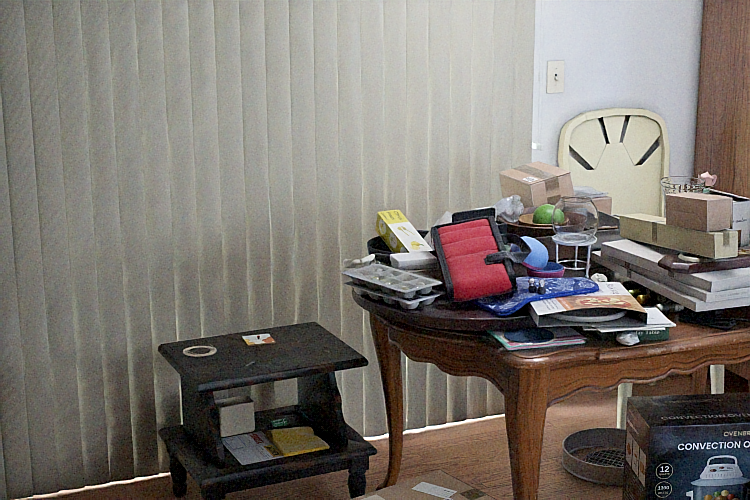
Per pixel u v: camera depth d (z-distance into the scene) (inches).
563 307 122.29
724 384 194.59
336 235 165.45
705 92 186.23
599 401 188.02
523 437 120.60
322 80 159.85
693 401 147.57
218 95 155.11
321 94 160.26
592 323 122.17
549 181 154.41
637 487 145.67
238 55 154.61
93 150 150.45
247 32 154.54
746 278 128.38
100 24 147.13
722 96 182.76
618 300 125.12
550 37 176.26
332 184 163.56
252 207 160.05
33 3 143.74
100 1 146.52
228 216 159.03
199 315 160.39
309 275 165.26
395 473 155.55
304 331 158.32
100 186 151.65
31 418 154.98
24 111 145.94
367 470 164.84
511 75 170.36
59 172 149.15
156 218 155.27
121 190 152.92
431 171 169.13
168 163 154.20
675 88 186.66
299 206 162.61
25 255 149.91
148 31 149.62
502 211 155.62
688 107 188.38
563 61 177.72
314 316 166.91
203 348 152.20
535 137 179.01
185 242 157.45
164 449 162.90
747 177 179.58
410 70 164.47
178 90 152.67
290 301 164.98
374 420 174.28
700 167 189.18
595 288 128.26
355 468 150.66
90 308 154.51
